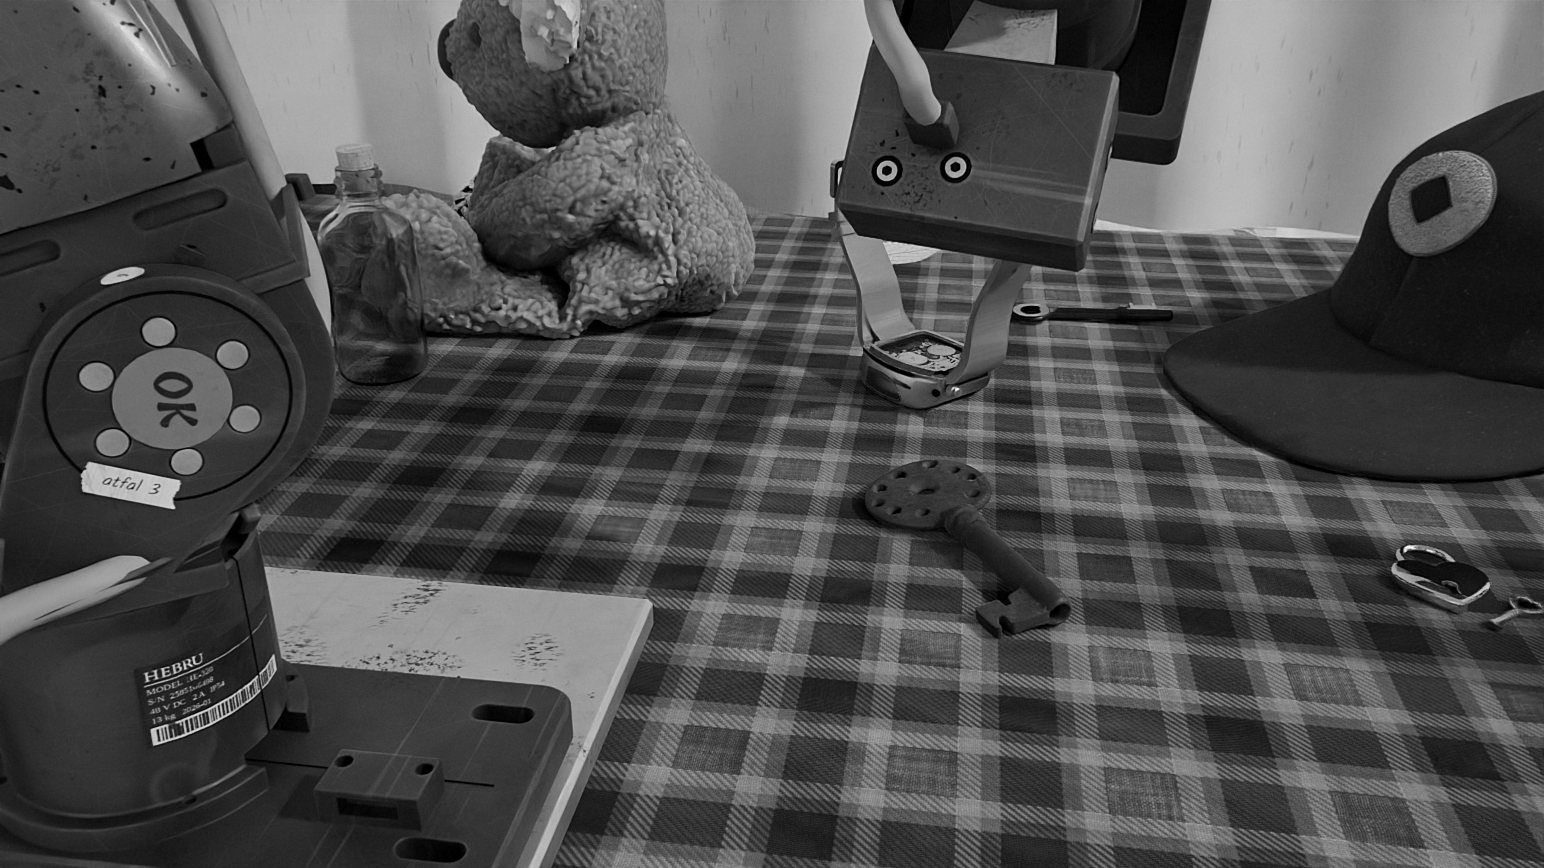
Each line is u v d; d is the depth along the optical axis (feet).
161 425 0.810
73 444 0.791
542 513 1.515
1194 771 1.106
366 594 1.290
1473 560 1.426
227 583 0.874
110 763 0.911
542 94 1.940
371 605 1.272
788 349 1.993
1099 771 1.105
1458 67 2.383
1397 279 1.777
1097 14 1.207
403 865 0.910
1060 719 1.169
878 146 1.119
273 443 0.849
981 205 1.091
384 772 0.955
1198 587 1.373
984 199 1.091
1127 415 1.773
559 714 1.064
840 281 2.292
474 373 1.901
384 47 2.759
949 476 1.535
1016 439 1.702
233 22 2.733
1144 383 1.875
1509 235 1.635
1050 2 1.147
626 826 1.042
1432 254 1.713
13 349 0.784
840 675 1.228
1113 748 1.133
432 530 1.478
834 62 2.536
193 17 0.940
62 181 0.754
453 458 1.646
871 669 1.236
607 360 1.949
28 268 0.771
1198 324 2.098
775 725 1.159
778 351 1.985
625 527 1.485
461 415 1.766
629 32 1.934
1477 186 1.666
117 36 0.748
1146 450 1.674
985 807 1.064
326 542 1.452
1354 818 1.055
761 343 2.016
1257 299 2.210
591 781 1.091
